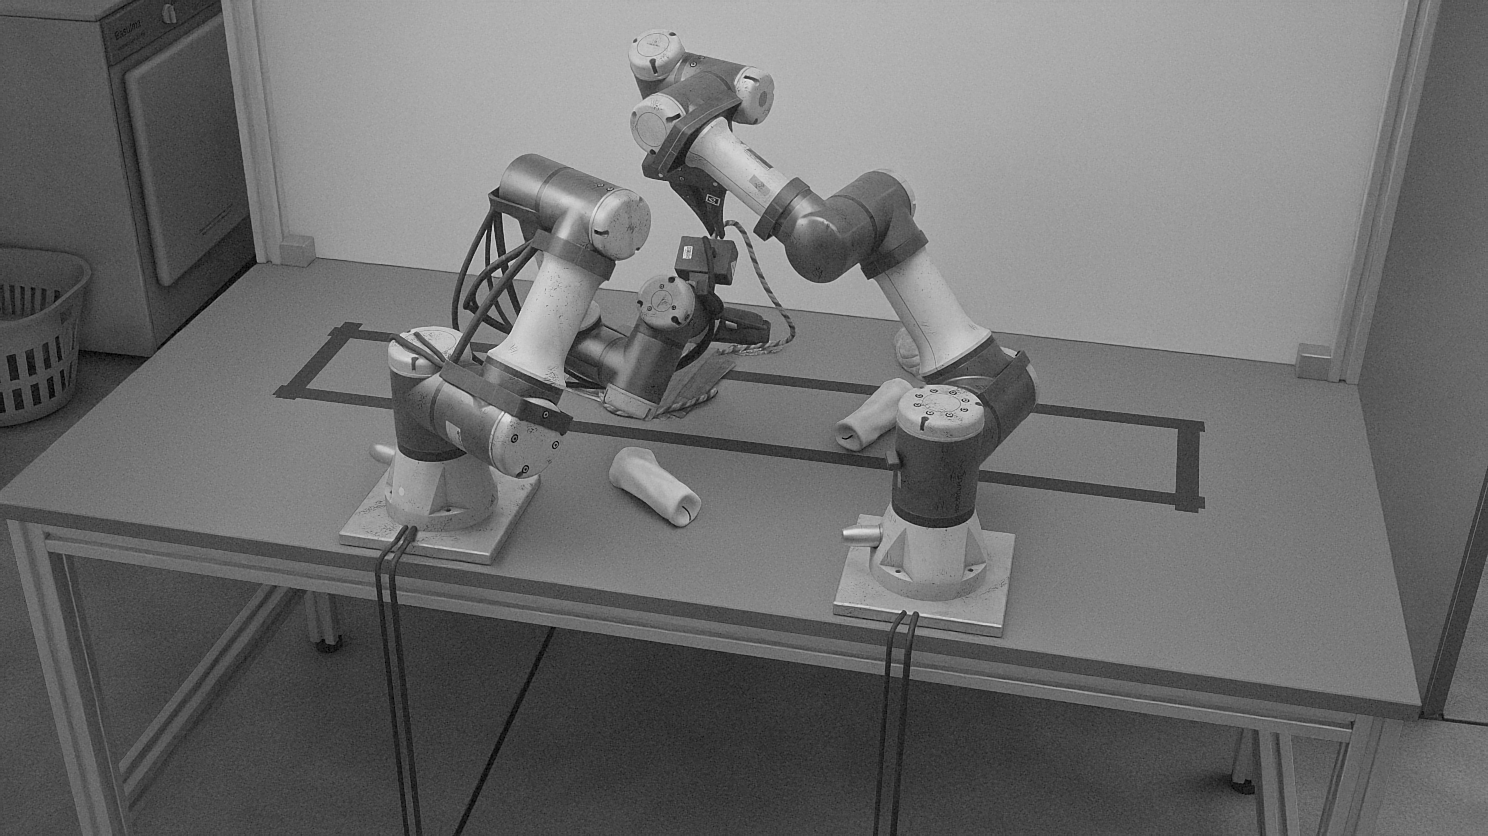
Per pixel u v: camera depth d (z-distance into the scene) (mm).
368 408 2171
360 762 2650
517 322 1789
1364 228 2163
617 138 2369
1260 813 2301
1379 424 2546
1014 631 1781
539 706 2775
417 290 2476
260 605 2642
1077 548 1918
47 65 3454
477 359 1955
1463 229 2378
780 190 1753
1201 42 2133
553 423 1785
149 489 1995
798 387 2238
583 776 2631
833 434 2132
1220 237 2251
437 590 1913
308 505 1970
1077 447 2114
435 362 1807
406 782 2612
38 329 3413
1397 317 2459
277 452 2072
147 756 2322
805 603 1818
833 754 2684
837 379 2259
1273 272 2259
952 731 2737
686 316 1885
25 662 2852
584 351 1945
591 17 2290
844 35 2227
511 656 2889
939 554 1781
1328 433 2154
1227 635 1780
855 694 2815
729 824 2544
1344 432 2157
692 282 1982
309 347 2315
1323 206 2201
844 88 2263
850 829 2538
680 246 2034
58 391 3555
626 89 2330
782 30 2242
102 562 3110
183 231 3762
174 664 2854
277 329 2360
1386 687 1708
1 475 3366
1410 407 2524
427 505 1884
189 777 2613
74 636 2081
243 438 2100
